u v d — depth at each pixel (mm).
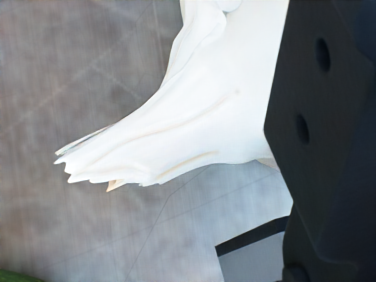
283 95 78
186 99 140
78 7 181
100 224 177
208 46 140
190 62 141
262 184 179
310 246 97
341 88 67
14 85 179
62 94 179
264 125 85
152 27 182
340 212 76
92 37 181
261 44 131
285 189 180
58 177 177
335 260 83
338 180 71
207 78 138
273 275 116
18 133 178
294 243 102
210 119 139
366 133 67
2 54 179
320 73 70
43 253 176
